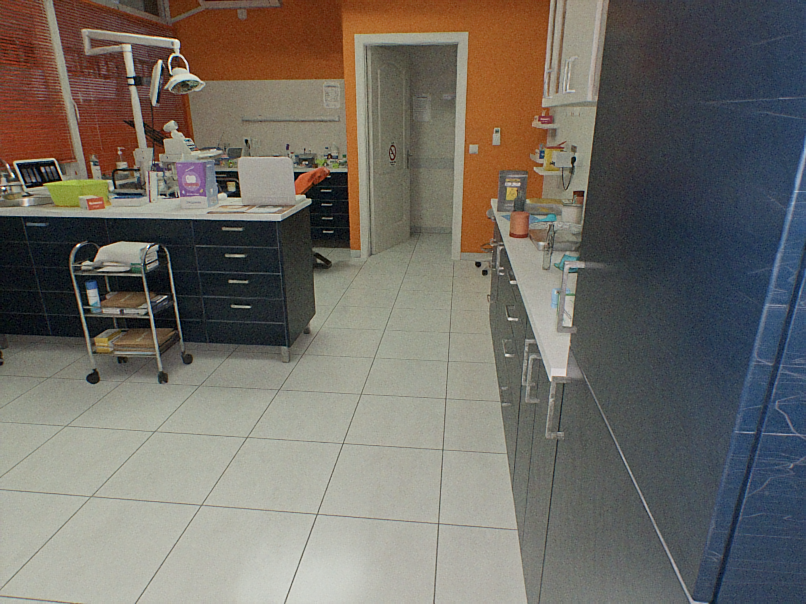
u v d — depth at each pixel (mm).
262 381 2919
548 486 1206
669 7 586
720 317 449
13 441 2383
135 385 2880
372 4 4701
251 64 5826
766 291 384
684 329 519
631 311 678
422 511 1951
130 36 3606
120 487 2083
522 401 1705
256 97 5934
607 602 736
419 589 1628
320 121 5945
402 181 5938
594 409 838
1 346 3326
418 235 6530
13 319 3201
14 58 3817
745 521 446
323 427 2483
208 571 1695
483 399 2725
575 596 919
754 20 412
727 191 445
